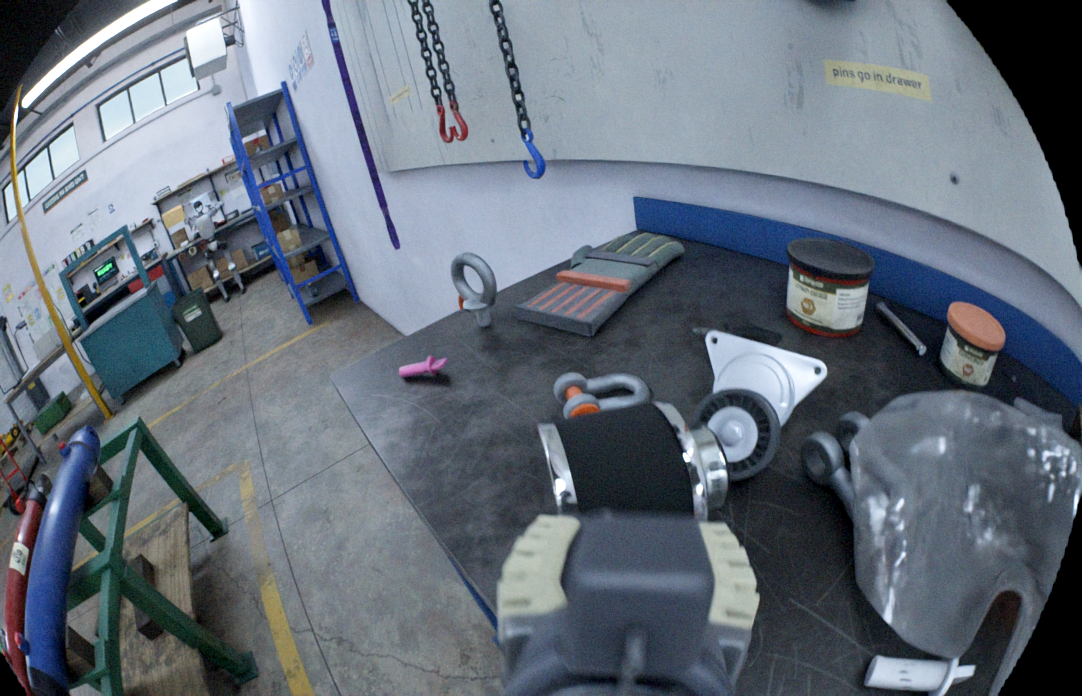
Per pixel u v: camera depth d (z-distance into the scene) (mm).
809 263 347
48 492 818
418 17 792
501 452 349
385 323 2760
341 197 2316
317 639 1063
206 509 1427
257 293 4433
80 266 3607
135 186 3892
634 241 598
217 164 4515
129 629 858
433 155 1099
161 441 2215
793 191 456
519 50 640
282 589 1228
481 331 522
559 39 561
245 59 3392
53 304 2176
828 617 175
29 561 542
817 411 300
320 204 2778
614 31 478
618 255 565
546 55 603
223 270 4761
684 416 335
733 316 437
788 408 260
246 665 962
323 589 1214
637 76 502
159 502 1714
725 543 135
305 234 3386
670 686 63
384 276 2307
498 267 1223
